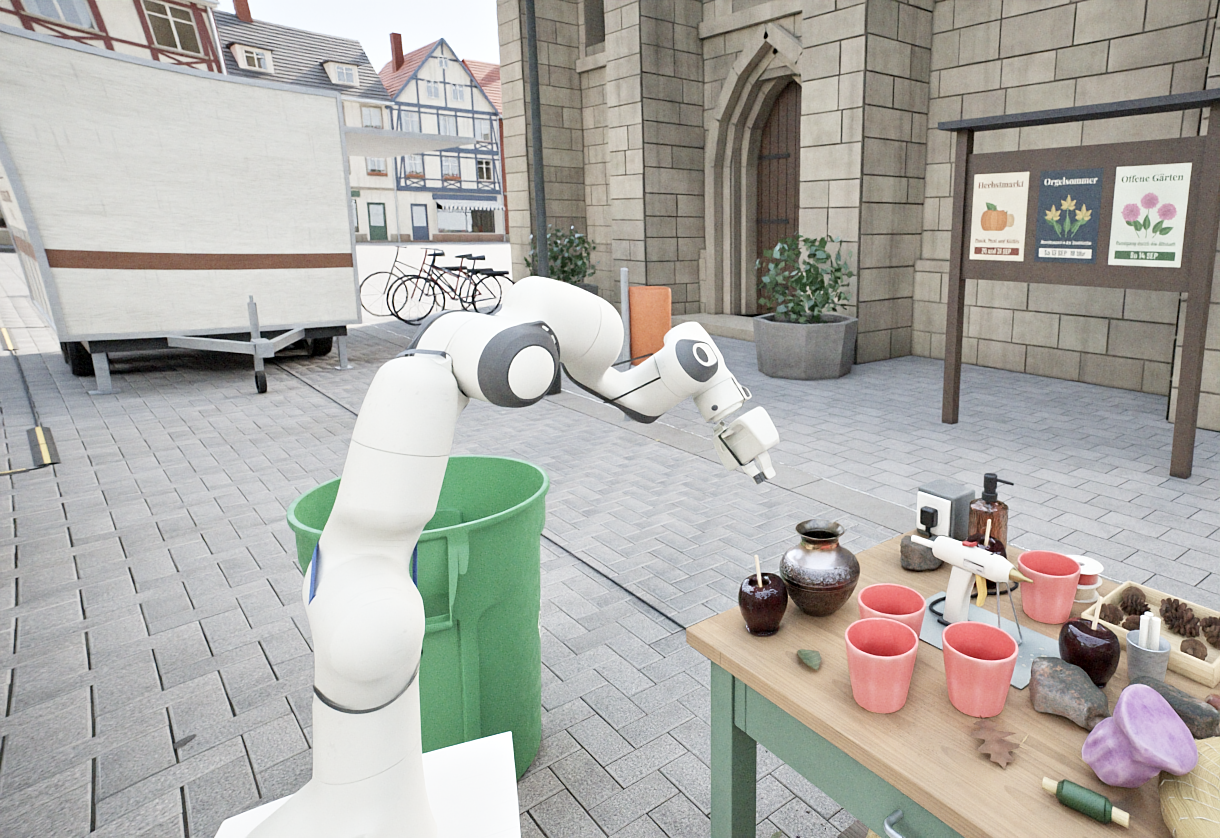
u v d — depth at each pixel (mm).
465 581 1847
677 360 1285
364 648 837
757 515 3963
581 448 5122
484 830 1033
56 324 6421
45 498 4357
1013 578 1229
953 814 927
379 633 843
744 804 1351
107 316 6569
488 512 2364
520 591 2007
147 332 6703
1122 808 939
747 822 1362
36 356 8424
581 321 1068
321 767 930
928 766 994
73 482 4577
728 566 3378
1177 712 1043
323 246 7430
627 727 2311
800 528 1376
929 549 1537
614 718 2352
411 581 932
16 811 2245
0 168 6716
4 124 6229
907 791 979
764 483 4463
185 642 2849
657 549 3550
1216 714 1031
